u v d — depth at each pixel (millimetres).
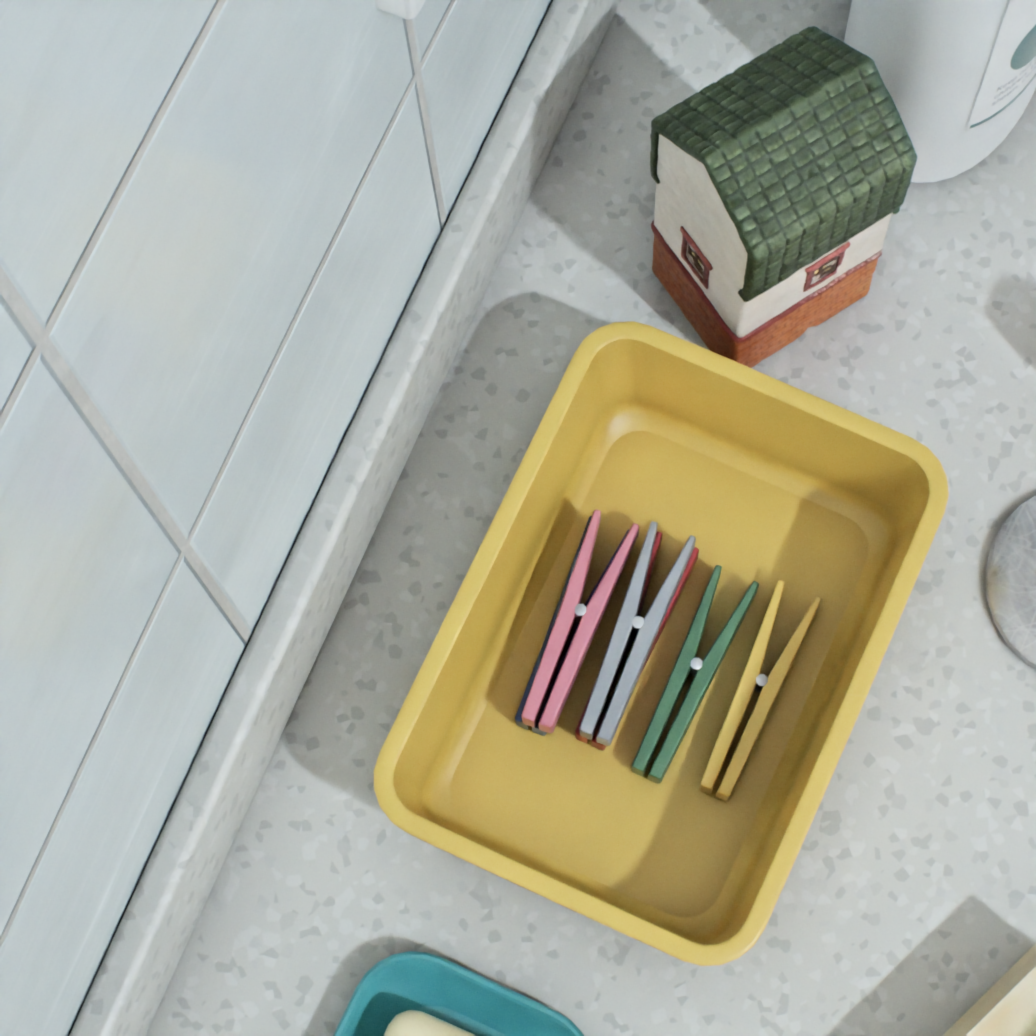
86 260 415
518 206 728
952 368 717
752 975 660
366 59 540
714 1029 656
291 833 679
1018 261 728
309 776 685
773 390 659
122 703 550
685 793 675
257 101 474
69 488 454
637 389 700
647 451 709
